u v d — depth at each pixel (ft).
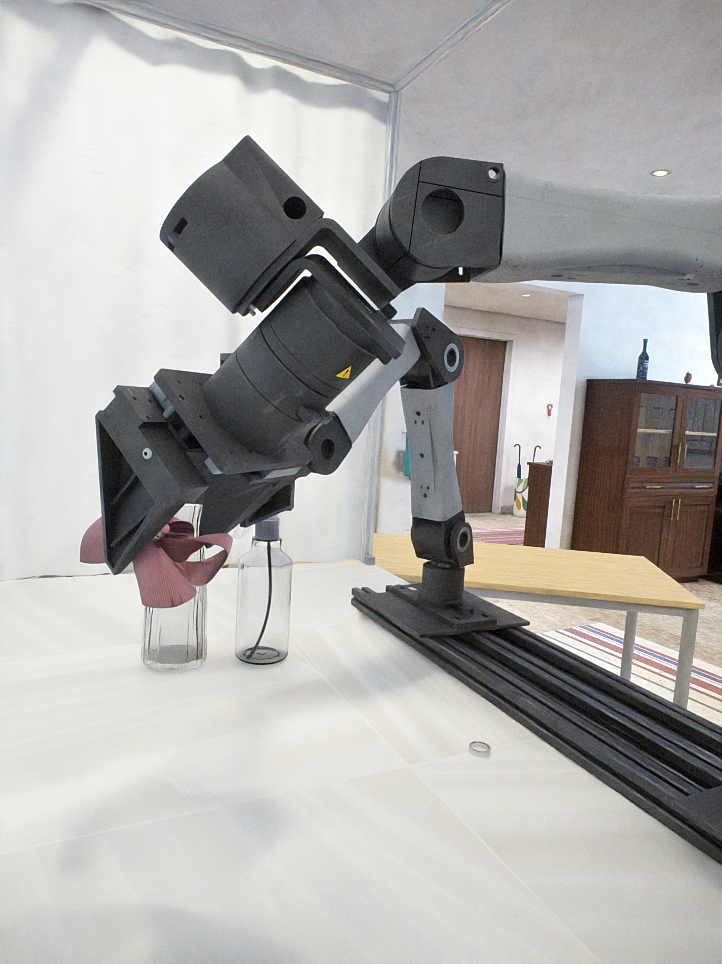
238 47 3.852
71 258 3.668
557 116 8.247
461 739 2.228
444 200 1.202
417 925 1.415
